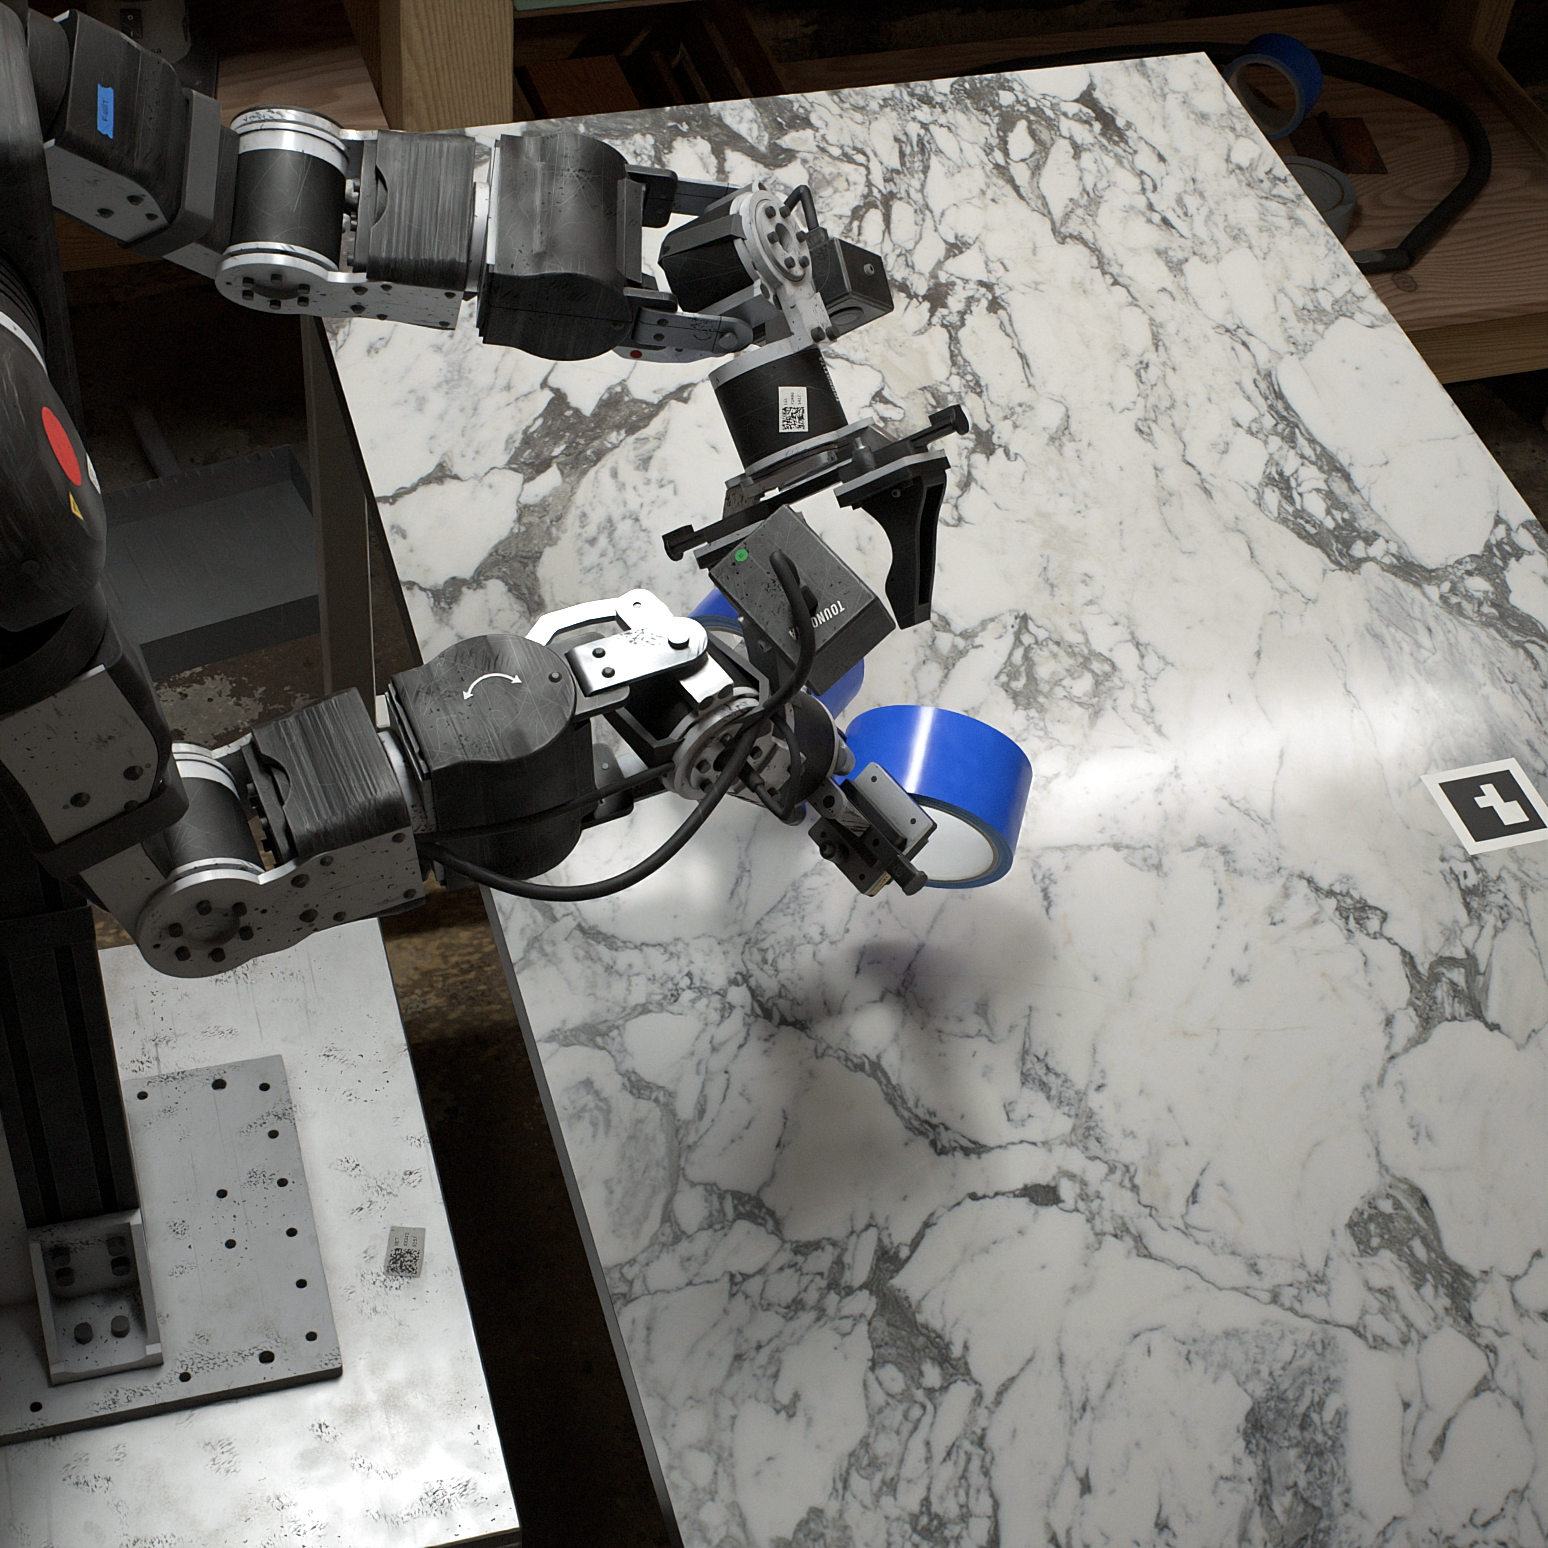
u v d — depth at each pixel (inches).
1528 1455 47.21
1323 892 55.87
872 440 50.75
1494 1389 48.07
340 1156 62.29
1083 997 53.47
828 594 44.16
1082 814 56.86
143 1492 56.22
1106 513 63.53
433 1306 59.78
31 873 48.88
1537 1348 48.72
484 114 83.09
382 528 61.54
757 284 50.33
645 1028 52.11
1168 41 114.73
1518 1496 46.64
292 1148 61.87
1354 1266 49.62
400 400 64.36
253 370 110.36
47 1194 56.64
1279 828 57.02
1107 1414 47.12
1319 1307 48.96
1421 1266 49.74
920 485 50.05
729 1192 49.67
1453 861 56.76
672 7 104.75
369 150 49.79
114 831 39.85
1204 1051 52.78
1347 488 64.84
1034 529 62.95
